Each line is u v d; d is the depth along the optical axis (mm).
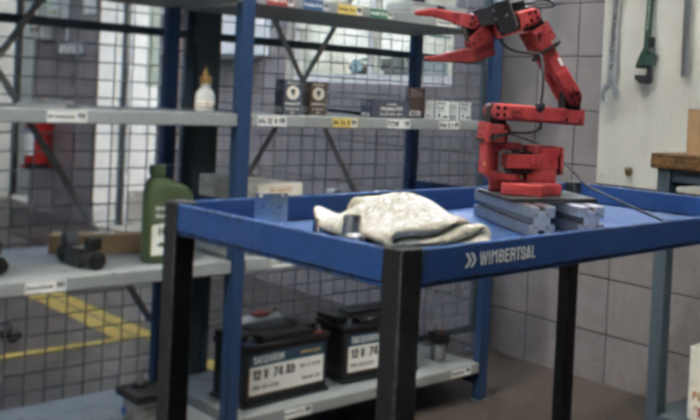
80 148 6540
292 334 2613
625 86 3276
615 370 3301
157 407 1154
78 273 2147
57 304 4118
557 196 1345
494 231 1282
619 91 3293
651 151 3194
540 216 1255
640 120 3228
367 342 2821
